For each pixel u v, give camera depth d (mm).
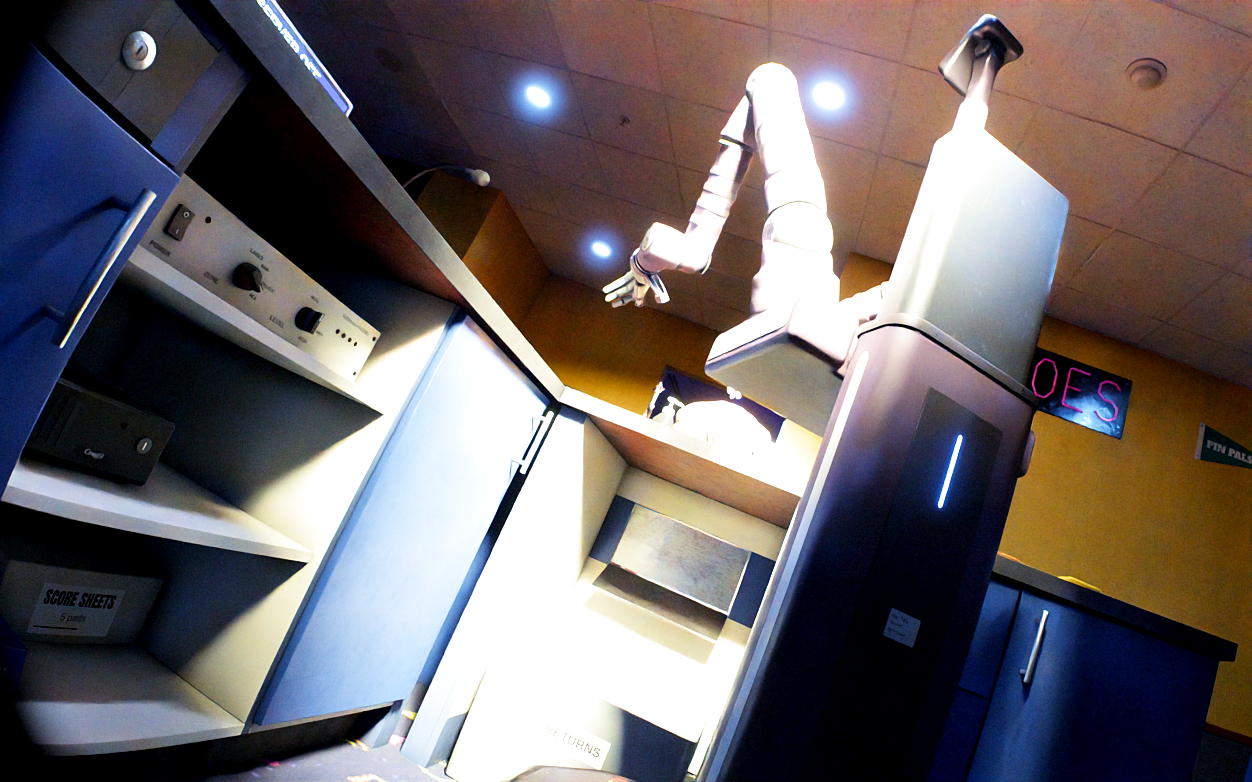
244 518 982
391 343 1109
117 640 925
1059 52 2377
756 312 1042
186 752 887
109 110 500
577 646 1955
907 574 749
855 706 703
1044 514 3596
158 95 522
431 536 1264
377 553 1105
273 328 867
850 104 3097
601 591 1897
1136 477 3610
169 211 666
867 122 3160
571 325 6578
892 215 3736
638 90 3624
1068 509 3592
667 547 2034
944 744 1282
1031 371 3855
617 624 1966
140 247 589
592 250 5873
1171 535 3487
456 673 1427
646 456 1821
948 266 854
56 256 480
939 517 775
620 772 1354
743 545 2010
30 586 745
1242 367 3562
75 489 637
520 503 1542
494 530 2096
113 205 510
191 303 713
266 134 753
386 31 3987
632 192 4669
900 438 772
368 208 855
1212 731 3126
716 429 1743
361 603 1104
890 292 887
